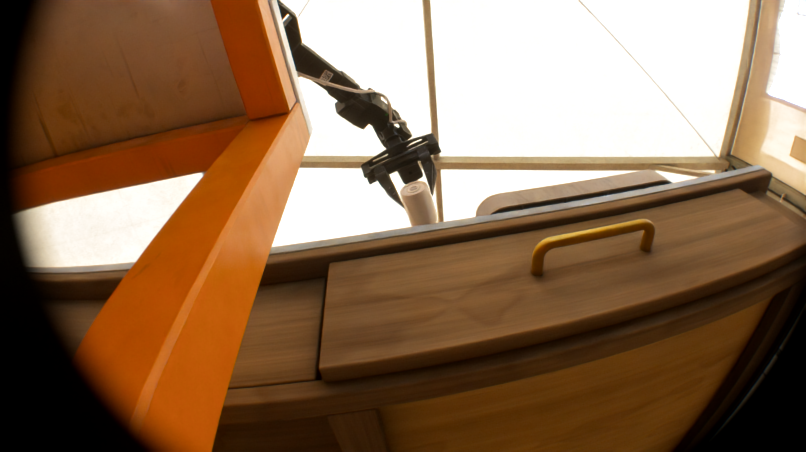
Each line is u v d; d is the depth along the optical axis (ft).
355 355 0.810
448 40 7.862
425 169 2.062
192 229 0.354
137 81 0.699
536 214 1.230
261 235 0.428
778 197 6.327
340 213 10.261
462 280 1.009
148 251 0.326
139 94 0.709
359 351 0.820
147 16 0.656
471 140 8.740
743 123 7.211
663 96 7.540
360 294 0.987
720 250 0.999
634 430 1.244
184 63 0.702
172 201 10.271
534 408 1.021
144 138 0.720
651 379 1.084
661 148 8.043
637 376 1.056
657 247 1.051
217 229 0.348
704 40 6.924
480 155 8.873
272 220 0.475
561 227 1.190
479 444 1.064
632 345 0.880
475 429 1.018
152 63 0.691
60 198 0.677
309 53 1.952
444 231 1.184
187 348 0.240
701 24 6.813
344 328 0.884
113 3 0.634
